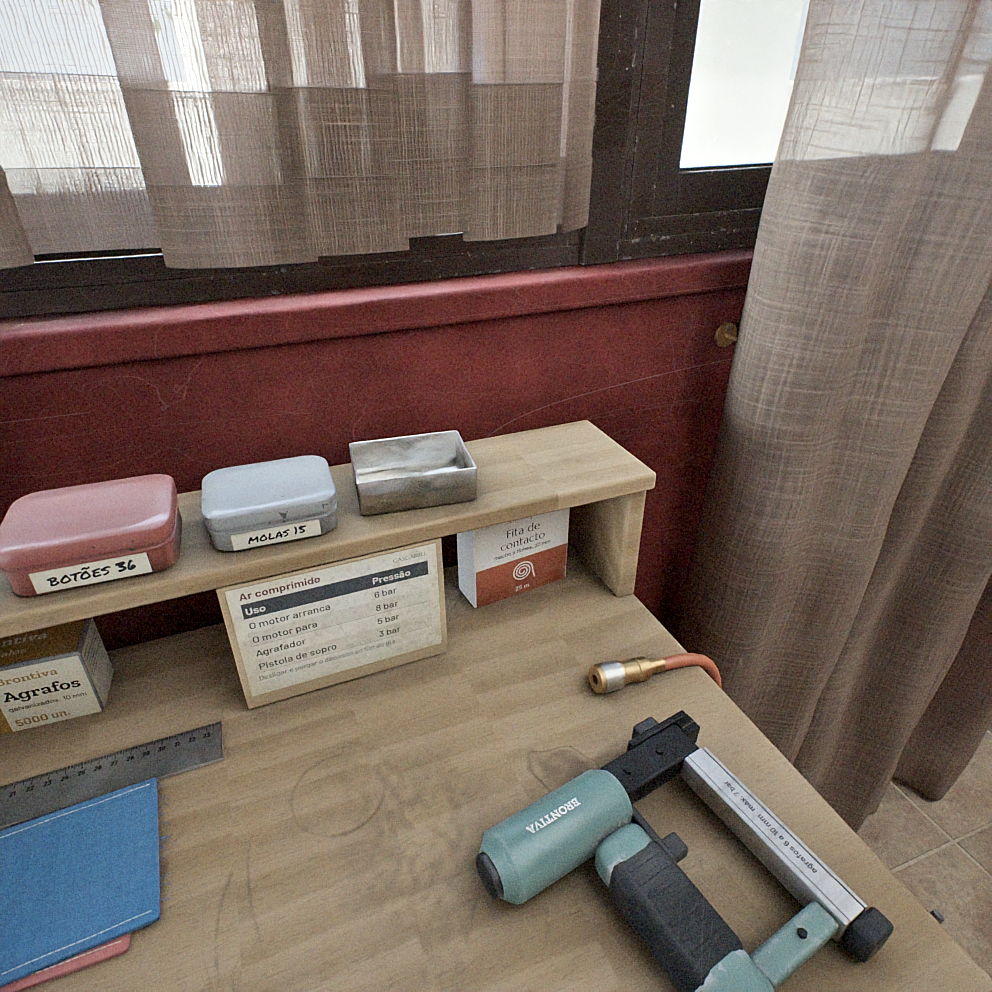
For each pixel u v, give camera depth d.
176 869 0.414
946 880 1.231
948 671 1.216
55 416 0.524
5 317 0.515
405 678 0.546
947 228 0.603
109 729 0.505
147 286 0.539
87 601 0.425
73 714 0.514
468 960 0.369
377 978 0.362
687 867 0.412
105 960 0.372
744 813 0.413
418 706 0.520
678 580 0.903
